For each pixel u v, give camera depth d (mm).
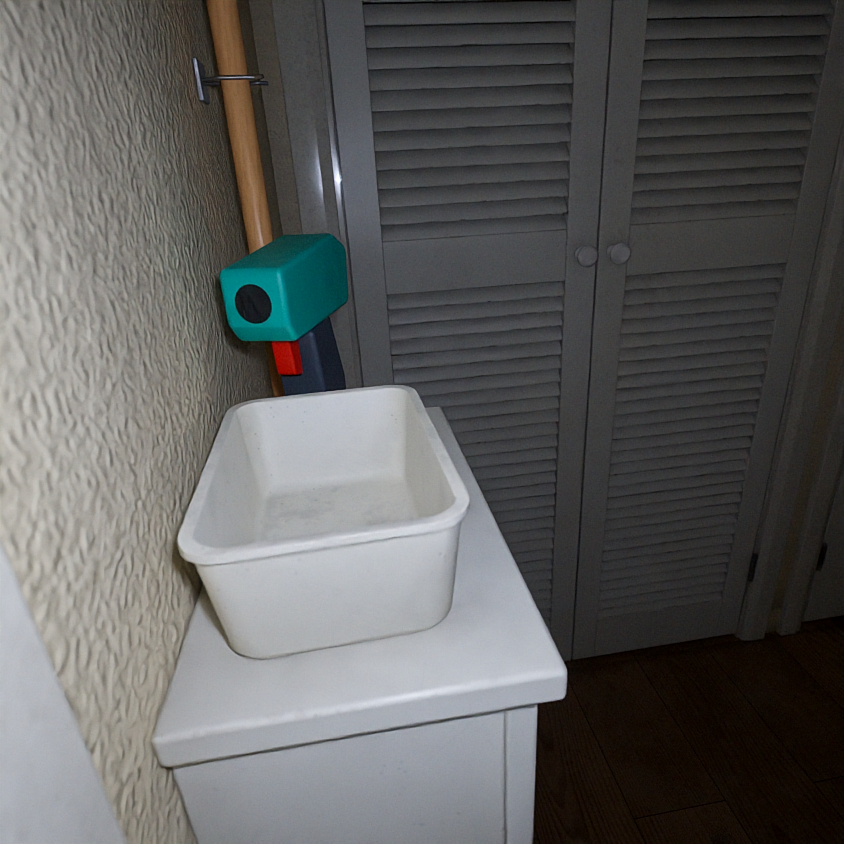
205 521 246
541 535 1267
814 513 1339
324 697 231
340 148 905
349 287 991
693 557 1359
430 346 1060
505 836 289
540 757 1207
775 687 1338
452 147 933
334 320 993
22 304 167
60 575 171
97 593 192
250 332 351
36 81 189
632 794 1126
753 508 1325
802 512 1353
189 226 361
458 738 254
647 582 1367
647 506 1289
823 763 1164
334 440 382
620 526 1289
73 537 181
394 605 246
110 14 263
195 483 316
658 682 1368
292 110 862
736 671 1386
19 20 182
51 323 182
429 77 897
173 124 350
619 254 1001
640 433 1202
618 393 1165
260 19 825
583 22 890
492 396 1120
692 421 1221
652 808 1099
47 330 179
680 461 1250
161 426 272
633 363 1148
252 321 343
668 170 1001
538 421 1153
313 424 376
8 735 117
